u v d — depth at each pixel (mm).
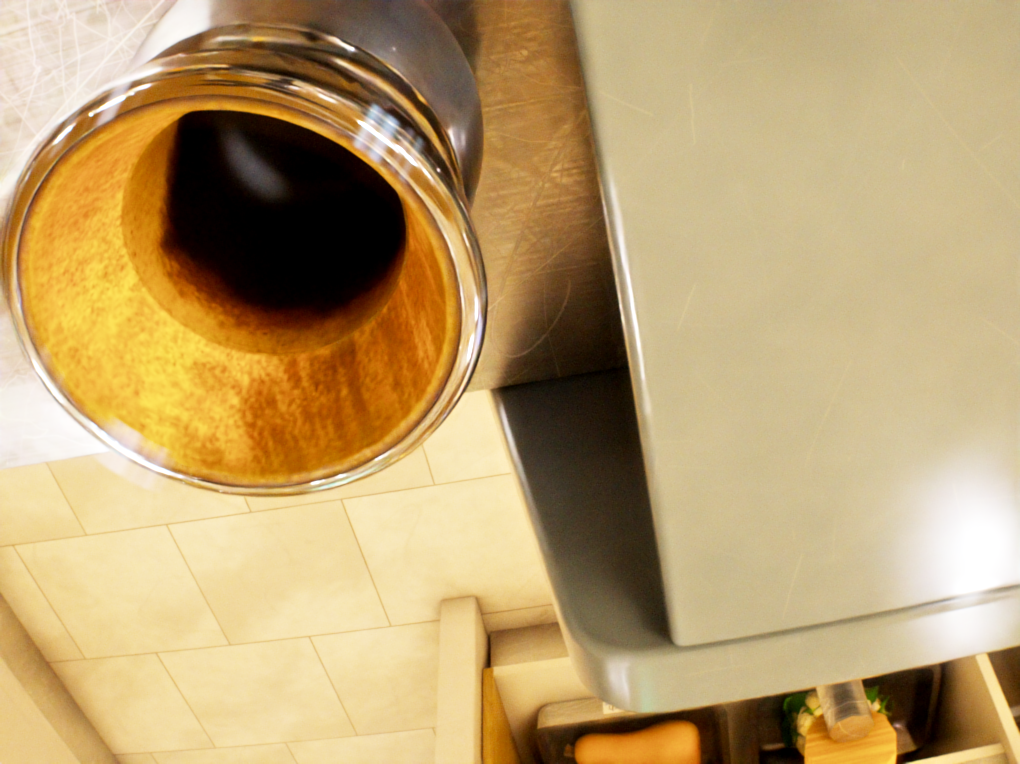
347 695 1929
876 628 217
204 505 1657
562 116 260
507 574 1748
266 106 147
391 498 1651
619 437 281
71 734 1908
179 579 1753
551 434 288
